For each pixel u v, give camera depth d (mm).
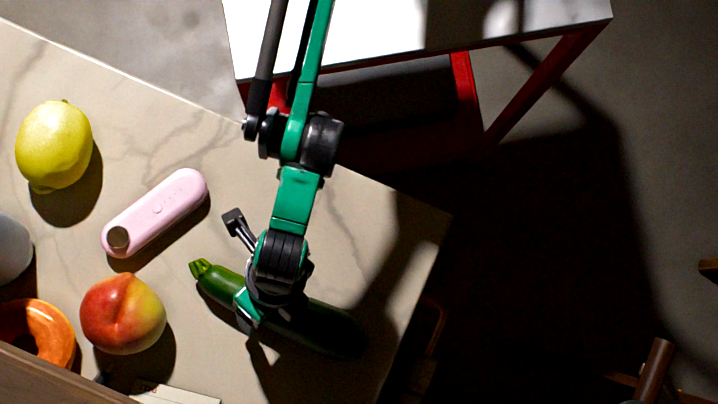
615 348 1871
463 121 1768
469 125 1767
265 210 973
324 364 954
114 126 978
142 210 940
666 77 1956
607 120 1937
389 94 1665
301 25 1003
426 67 1675
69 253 958
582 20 1018
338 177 981
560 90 1941
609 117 1938
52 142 902
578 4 1020
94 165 971
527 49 1950
